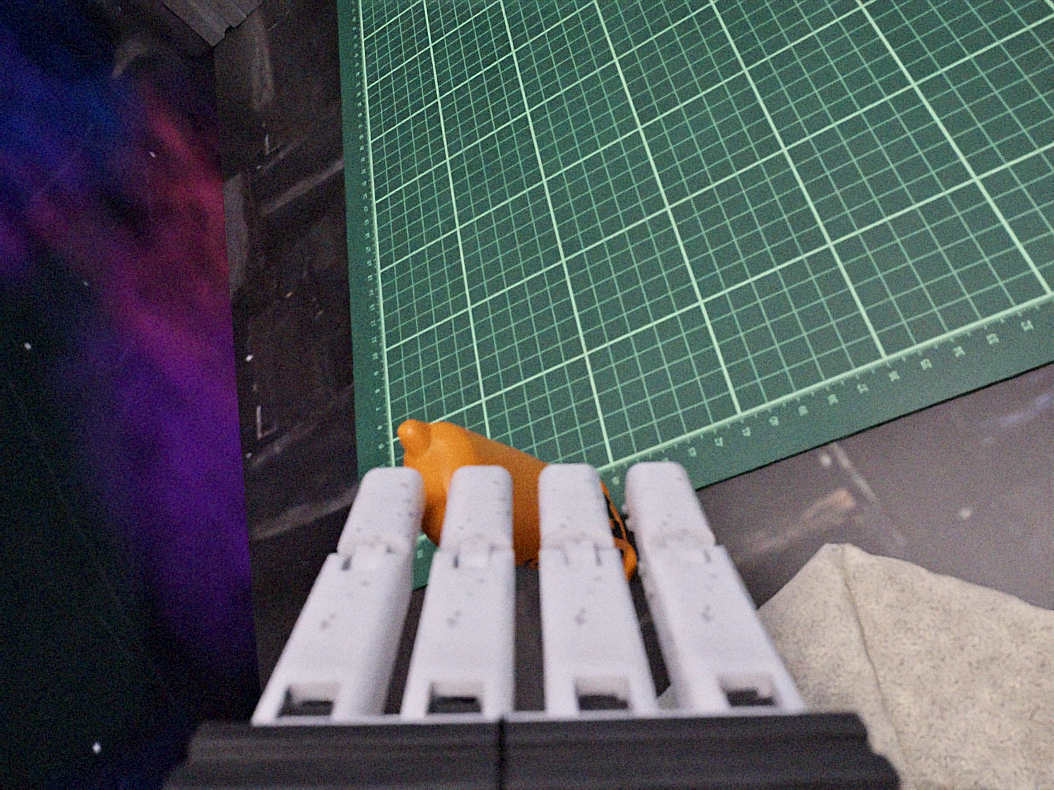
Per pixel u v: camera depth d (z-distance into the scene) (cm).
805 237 27.9
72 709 25.8
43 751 24.3
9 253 33.4
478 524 15.0
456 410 33.3
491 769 7.5
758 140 30.7
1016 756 18.9
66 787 24.3
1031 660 19.2
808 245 27.7
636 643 11.4
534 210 35.6
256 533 37.1
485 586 12.9
